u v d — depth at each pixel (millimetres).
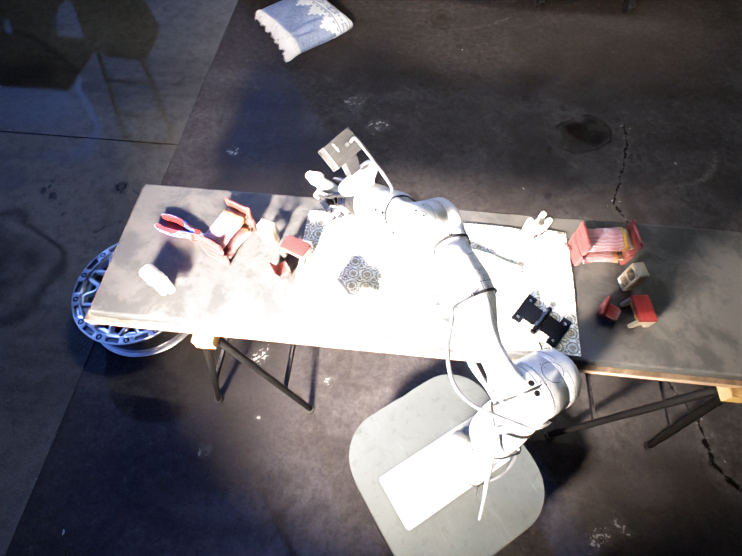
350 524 1463
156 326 1033
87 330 1649
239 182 2161
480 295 682
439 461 1024
